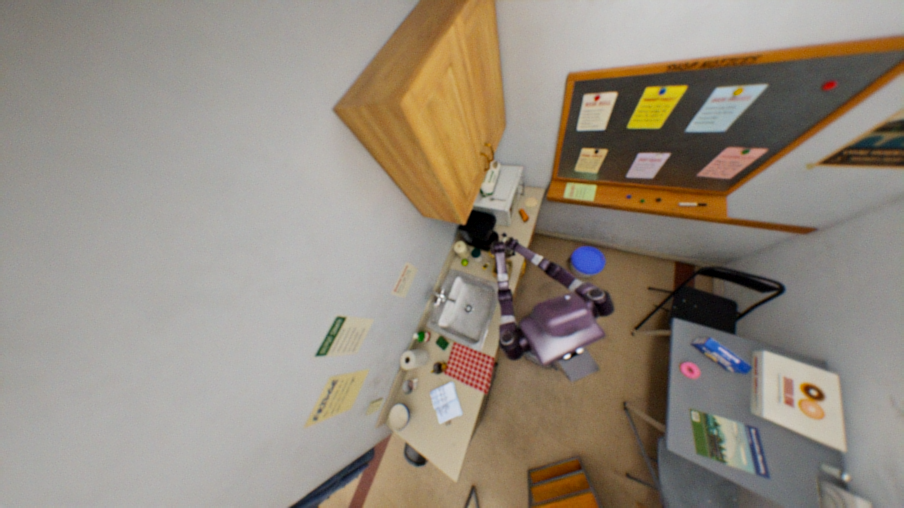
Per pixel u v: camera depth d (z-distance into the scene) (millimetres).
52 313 363
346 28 668
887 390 891
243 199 546
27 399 361
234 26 466
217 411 602
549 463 1745
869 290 1010
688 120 1010
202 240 499
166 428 519
